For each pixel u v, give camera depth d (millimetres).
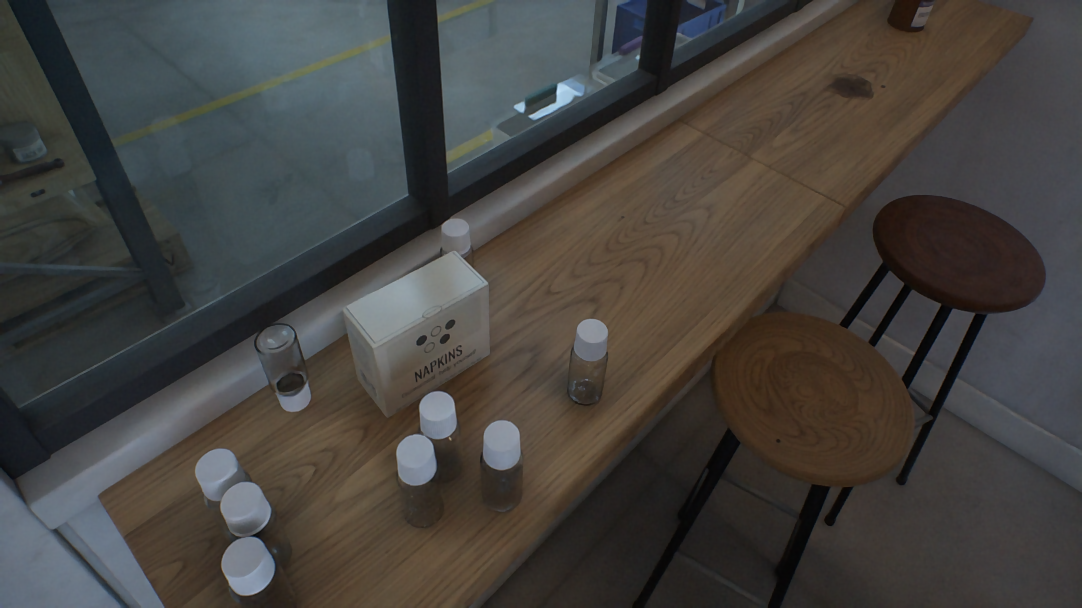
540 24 3658
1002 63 1522
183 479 610
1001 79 1537
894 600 1615
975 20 1397
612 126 993
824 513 1762
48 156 1563
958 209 1433
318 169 2670
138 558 560
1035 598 1637
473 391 693
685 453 1866
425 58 675
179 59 3205
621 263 836
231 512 497
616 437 665
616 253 849
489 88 3165
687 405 1978
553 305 782
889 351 2057
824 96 1150
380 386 631
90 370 612
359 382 693
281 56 3275
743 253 861
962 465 1883
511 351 732
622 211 907
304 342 695
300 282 702
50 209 1966
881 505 1786
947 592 1635
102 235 2132
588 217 894
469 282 655
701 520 1732
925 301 1917
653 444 1881
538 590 1590
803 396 1076
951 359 1944
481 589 583
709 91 1113
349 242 747
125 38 3315
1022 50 1485
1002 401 1895
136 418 615
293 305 709
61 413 580
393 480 620
